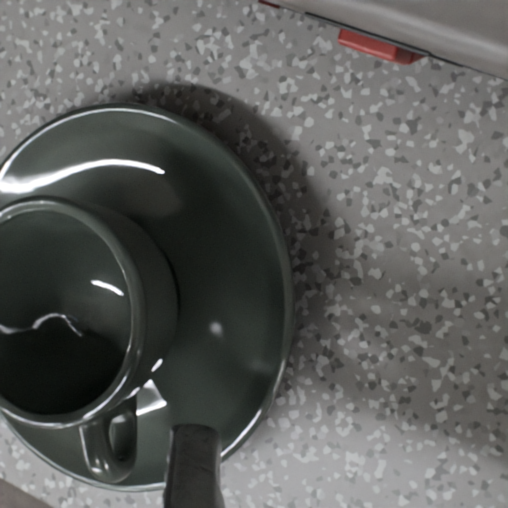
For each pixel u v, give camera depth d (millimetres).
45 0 391
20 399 339
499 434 333
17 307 358
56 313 366
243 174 342
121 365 354
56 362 358
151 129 357
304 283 357
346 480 354
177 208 359
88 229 350
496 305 332
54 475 399
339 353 353
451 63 310
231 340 353
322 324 355
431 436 342
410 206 341
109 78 382
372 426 350
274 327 342
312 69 352
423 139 339
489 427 335
